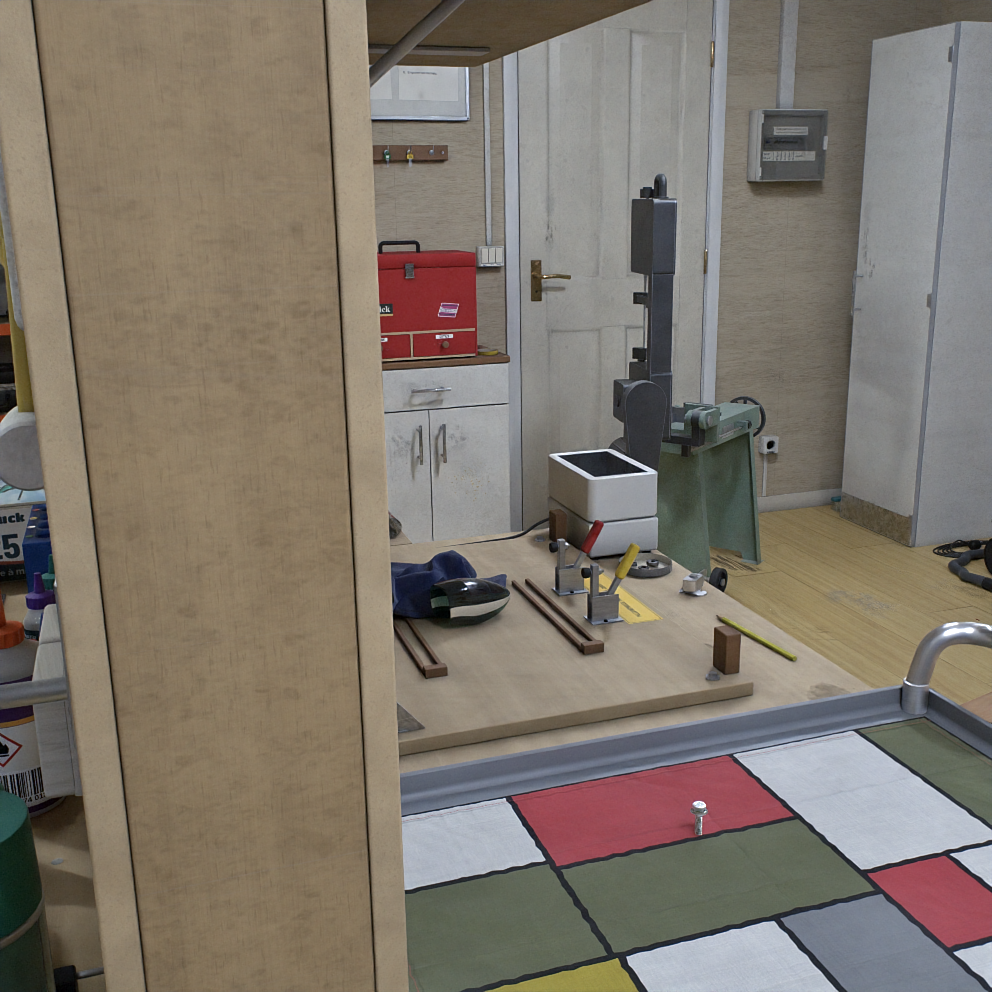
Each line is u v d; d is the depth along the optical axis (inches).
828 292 178.87
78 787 24.71
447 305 145.94
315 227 12.73
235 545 13.33
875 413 170.21
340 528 13.70
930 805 36.73
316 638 13.95
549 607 59.51
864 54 170.70
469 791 38.05
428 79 149.87
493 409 151.36
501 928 30.87
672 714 48.65
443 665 51.19
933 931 30.51
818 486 187.41
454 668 52.00
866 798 37.20
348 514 13.70
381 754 14.64
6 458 33.51
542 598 60.85
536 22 28.65
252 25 12.01
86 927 28.15
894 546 166.32
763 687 51.17
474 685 50.16
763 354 177.79
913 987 28.40
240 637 13.63
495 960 29.58
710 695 49.59
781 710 41.94
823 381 182.66
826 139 167.45
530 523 171.83
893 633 133.72
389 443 147.77
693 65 162.37
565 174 160.29
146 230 12.16
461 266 145.38
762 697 50.16
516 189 157.81
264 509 13.34
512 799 37.44
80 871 30.50
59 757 24.41
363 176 12.77
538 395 167.09
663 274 129.22
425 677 50.92
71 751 24.47
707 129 165.48
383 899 15.18
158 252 12.26
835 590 148.32
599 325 167.54
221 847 14.22
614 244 165.17
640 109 161.56
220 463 13.03
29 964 18.99
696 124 164.73
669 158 164.83
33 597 40.86
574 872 33.36
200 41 11.88
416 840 35.14
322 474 13.46
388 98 148.79
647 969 29.17
